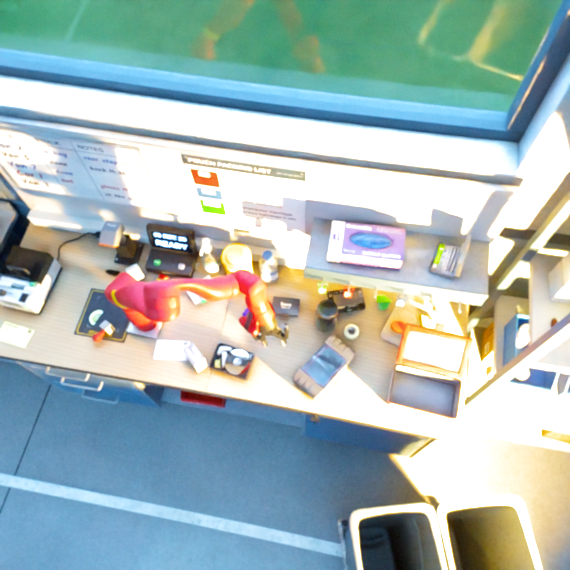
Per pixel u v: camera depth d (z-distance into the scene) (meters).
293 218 1.889
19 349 2.044
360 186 1.660
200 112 1.653
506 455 2.651
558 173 1.508
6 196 2.262
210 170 1.730
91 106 1.674
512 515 1.789
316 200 1.771
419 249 1.795
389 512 1.776
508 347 1.972
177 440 2.728
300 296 2.099
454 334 1.860
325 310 1.912
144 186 1.888
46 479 2.673
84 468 2.688
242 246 2.024
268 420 2.596
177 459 2.689
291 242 2.054
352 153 1.570
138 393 2.440
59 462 2.704
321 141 1.592
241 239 2.110
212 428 2.746
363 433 2.273
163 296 1.391
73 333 2.064
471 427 2.574
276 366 1.982
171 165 1.756
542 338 1.517
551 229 1.637
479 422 2.583
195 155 1.676
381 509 1.754
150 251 2.167
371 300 2.082
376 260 1.725
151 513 2.590
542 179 1.541
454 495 2.582
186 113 1.653
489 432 2.562
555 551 2.474
